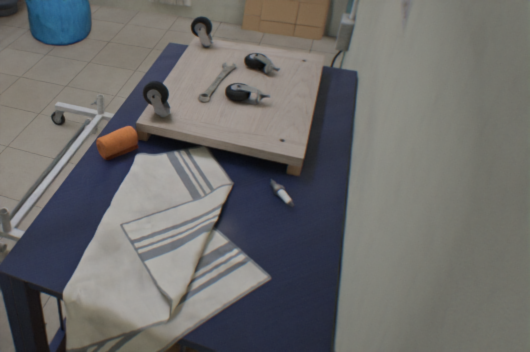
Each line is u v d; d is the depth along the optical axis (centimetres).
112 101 271.5
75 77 294.6
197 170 90.5
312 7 314.9
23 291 74.4
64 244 77.8
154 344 66.1
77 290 69.9
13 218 185.4
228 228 79.0
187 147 96.3
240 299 68.4
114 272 72.6
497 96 26.4
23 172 226.0
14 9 375.7
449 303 26.8
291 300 68.0
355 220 69.0
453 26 38.9
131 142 94.7
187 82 108.3
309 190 85.2
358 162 80.0
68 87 285.6
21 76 298.4
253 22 333.8
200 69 112.7
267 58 109.8
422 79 45.9
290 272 71.7
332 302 67.4
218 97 102.8
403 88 54.6
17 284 74.0
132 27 348.5
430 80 42.6
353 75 115.6
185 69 113.0
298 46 314.6
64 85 287.6
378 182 57.2
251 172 89.6
